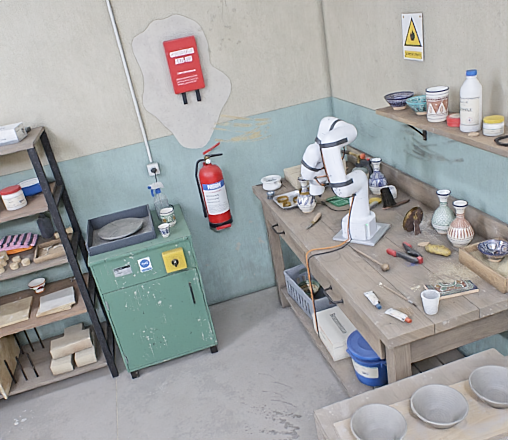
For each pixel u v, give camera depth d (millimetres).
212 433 2396
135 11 2642
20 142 2397
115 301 2643
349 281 1848
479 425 1268
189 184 3064
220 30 2786
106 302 2624
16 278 3001
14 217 2425
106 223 2904
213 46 2808
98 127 2809
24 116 2690
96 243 2719
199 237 3212
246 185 3163
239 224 3251
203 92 2881
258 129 3049
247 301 3376
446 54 1910
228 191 3147
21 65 2598
